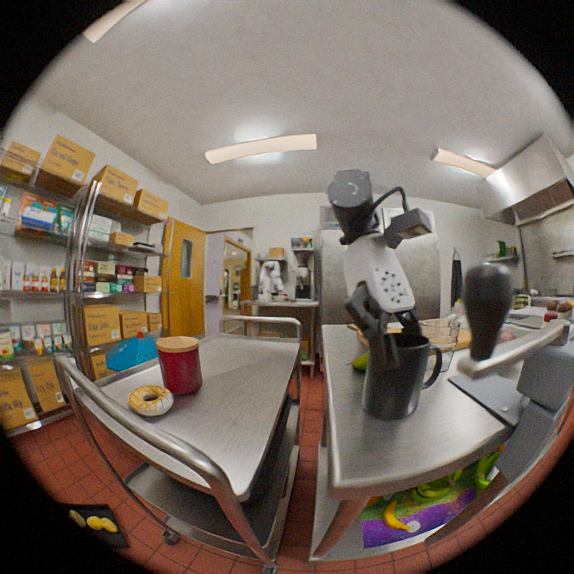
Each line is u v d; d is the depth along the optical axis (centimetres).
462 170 150.6
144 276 151.8
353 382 28.7
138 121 93.6
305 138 153.1
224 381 44.8
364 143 156.8
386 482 8.2
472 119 70.6
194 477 13.2
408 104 90.0
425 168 174.8
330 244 193.1
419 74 55.2
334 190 21.9
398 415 16.5
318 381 195.7
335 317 189.0
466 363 7.1
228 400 35.7
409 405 16.4
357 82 82.1
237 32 38.9
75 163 55.7
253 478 14.0
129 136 106.9
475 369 6.2
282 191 279.5
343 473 10.2
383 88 81.7
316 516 29.6
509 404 8.6
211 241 356.7
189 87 78.7
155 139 126.6
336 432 16.4
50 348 47.5
